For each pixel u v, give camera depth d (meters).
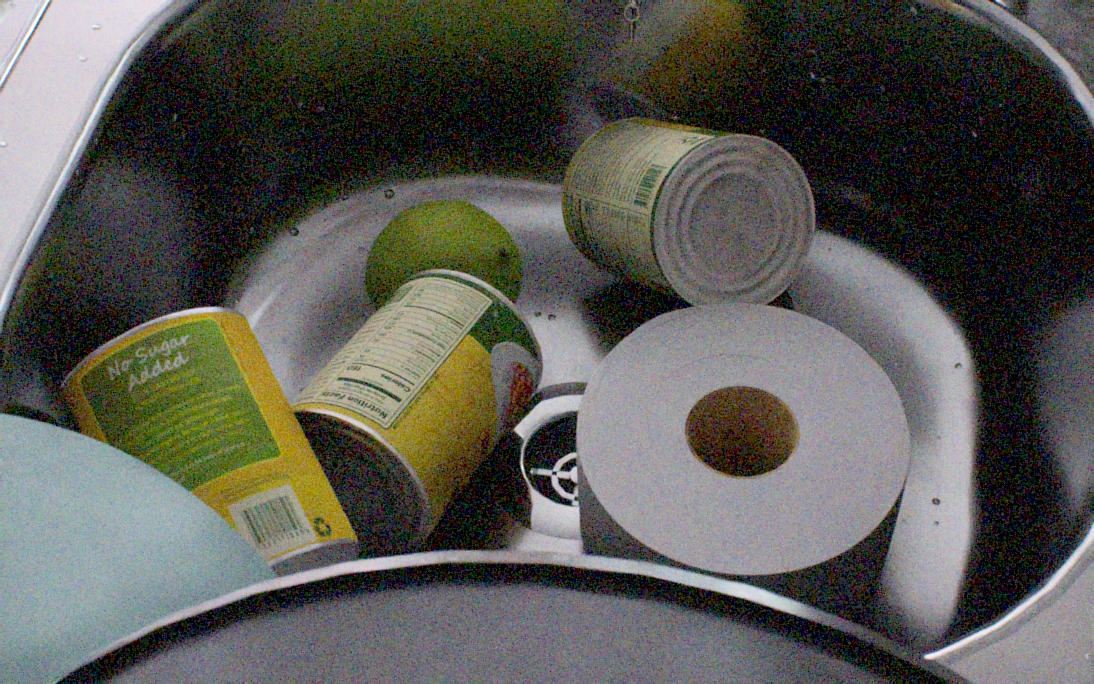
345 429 0.599
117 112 0.632
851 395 0.630
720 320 0.656
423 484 0.598
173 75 0.667
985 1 0.646
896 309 0.738
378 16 0.719
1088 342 0.574
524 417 0.708
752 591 0.170
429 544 0.649
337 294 0.753
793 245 0.674
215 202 0.722
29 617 0.258
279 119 0.733
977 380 0.704
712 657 0.161
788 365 0.640
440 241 0.679
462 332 0.639
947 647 0.466
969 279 0.719
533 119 0.762
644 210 0.654
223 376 0.563
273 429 0.564
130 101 0.641
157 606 0.282
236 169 0.727
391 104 0.757
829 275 0.752
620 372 0.640
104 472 0.313
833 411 0.625
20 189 0.593
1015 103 0.653
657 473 0.609
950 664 0.463
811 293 0.746
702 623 0.166
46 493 0.292
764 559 0.584
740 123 0.744
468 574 0.173
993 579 0.638
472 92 0.755
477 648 0.161
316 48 0.719
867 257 0.753
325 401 0.601
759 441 0.659
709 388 0.634
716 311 0.659
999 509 0.657
